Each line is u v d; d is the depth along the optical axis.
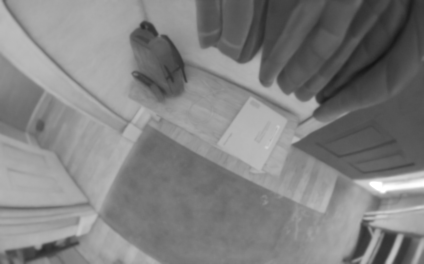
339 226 0.988
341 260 0.838
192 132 0.789
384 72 0.186
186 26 0.651
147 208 1.047
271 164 0.747
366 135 0.604
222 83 0.890
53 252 0.454
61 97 0.443
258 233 1.008
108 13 0.460
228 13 0.356
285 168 1.187
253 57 0.613
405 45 0.109
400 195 0.699
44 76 0.319
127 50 0.710
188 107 0.834
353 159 0.865
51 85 0.370
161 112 0.820
